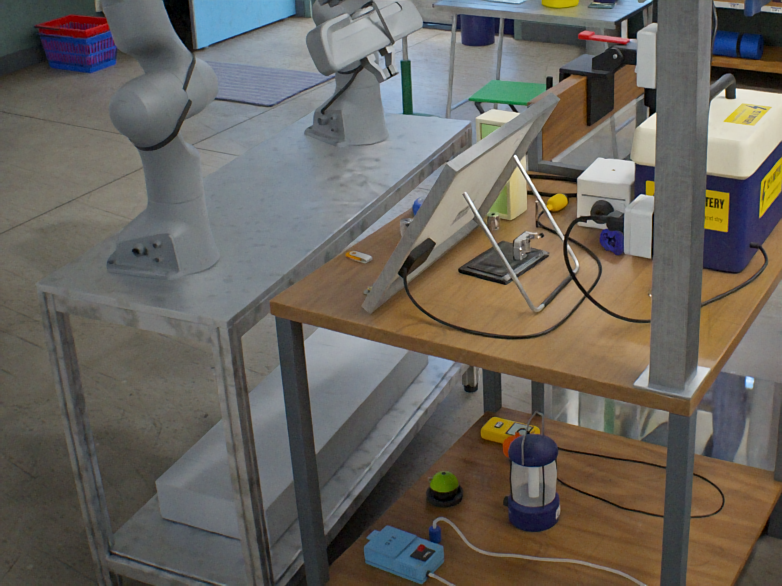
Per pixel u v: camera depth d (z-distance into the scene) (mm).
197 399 3295
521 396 3300
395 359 3008
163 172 2183
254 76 6471
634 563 2354
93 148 5392
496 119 2392
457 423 3173
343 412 2768
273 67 6658
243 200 2600
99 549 2393
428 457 3019
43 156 5298
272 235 2414
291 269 2265
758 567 2557
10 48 6709
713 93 2204
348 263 2254
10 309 3824
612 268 2211
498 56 5368
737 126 2176
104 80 6498
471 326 2006
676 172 1679
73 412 2279
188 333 2101
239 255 2322
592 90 2902
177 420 3187
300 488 2224
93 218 4583
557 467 2693
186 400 3289
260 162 2832
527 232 2242
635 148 2188
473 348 1933
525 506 2454
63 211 4656
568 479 2647
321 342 3097
